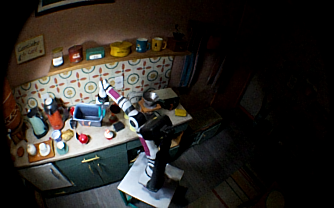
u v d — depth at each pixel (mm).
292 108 2034
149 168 853
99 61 843
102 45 1008
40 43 677
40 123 857
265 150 2318
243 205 1493
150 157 781
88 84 1140
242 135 2549
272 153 2272
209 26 1369
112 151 1126
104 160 1150
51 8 567
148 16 1038
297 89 1896
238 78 2440
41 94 908
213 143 2321
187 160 2019
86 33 873
